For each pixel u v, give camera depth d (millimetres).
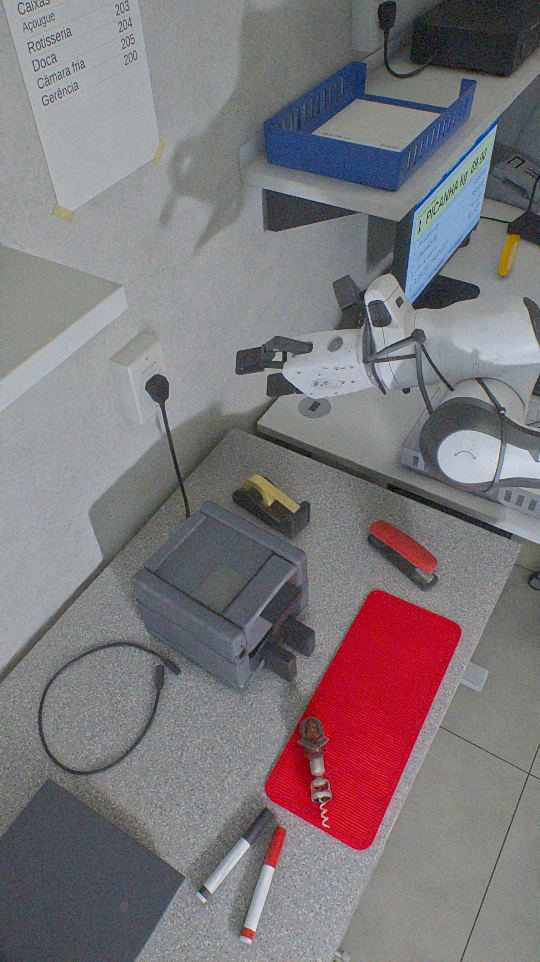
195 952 874
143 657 1148
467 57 1438
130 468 1260
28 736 1067
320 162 1158
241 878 927
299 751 1031
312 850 945
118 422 1178
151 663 1140
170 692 1105
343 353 818
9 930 864
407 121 1296
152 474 1331
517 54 1405
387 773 1005
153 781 1015
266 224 1347
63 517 1144
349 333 824
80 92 858
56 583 1195
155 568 1066
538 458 713
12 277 632
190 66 1010
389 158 1089
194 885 924
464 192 1714
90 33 839
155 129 994
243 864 938
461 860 1646
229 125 1139
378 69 1494
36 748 1055
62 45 812
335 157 1137
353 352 815
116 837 930
